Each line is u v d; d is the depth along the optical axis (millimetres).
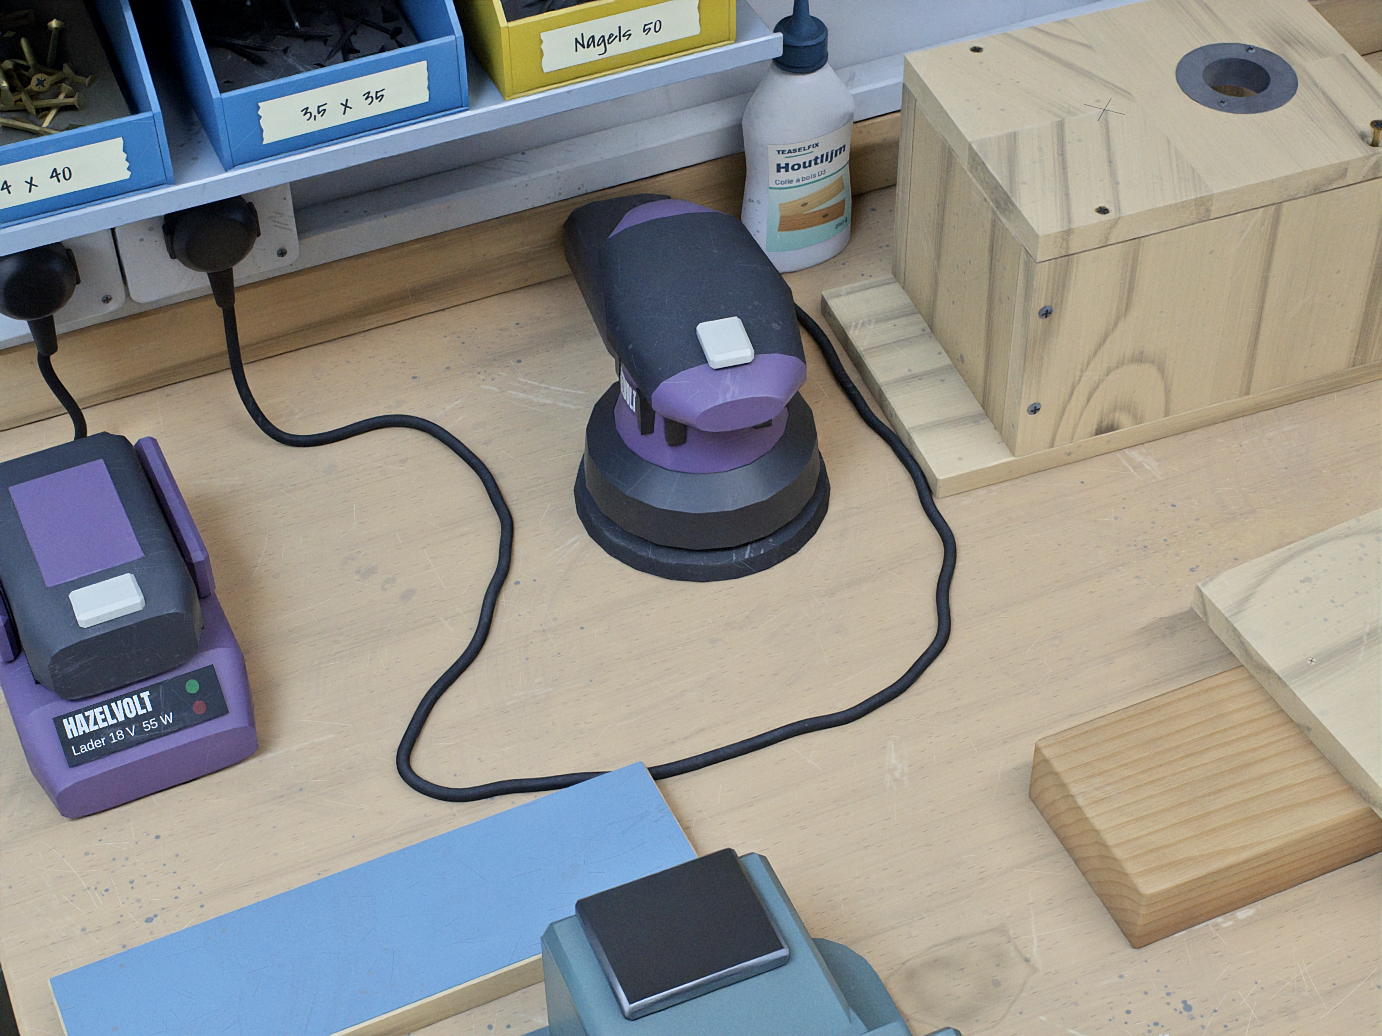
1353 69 1179
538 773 1072
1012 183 1119
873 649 1121
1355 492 1190
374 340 1277
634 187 1289
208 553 1169
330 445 1221
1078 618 1133
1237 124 1149
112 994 971
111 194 983
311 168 1005
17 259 1109
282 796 1064
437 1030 980
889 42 1323
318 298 1254
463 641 1127
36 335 1144
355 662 1119
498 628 1133
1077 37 1201
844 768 1072
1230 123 1149
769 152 1255
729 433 1121
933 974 996
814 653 1120
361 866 1014
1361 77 1174
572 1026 903
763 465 1137
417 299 1280
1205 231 1127
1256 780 1017
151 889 1030
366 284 1260
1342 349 1220
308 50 1040
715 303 1093
